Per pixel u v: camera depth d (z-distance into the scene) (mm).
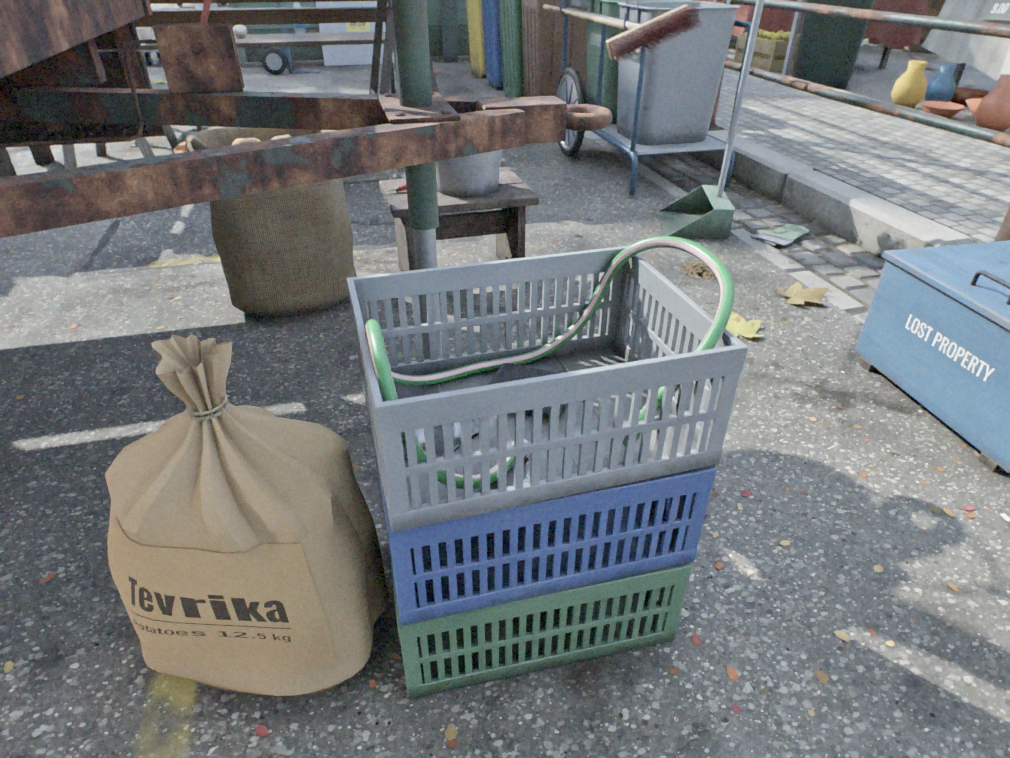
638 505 970
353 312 784
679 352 833
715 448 774
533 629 879
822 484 1267
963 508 1211
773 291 1981
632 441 729
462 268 874
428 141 1095
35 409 1464
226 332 1760
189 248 2250
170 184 901
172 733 862
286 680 847
